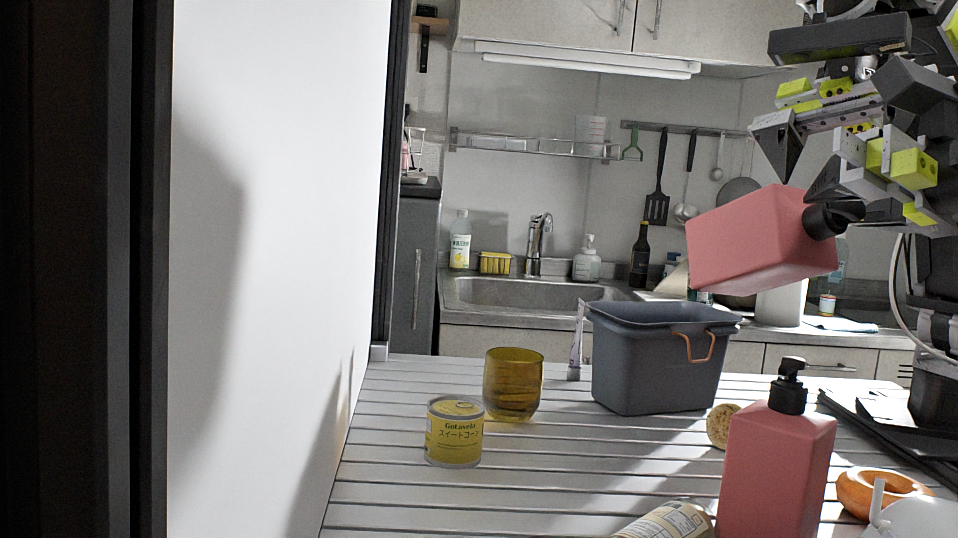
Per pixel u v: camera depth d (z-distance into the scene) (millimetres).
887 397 1129
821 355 1843
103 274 110
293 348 465
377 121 1027
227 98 277
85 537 116
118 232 114
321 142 522
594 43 1909
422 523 701
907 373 1870
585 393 1120
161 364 137
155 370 134
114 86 108
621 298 2145
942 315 969
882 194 591
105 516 117
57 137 106
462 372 1173
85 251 108
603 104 2279
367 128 879
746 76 2218
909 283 982
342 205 678
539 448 900
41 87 104
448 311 1741
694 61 1972
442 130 2260
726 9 1920
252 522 374
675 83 2285
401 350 1737
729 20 1926
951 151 550
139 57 122
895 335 1851
